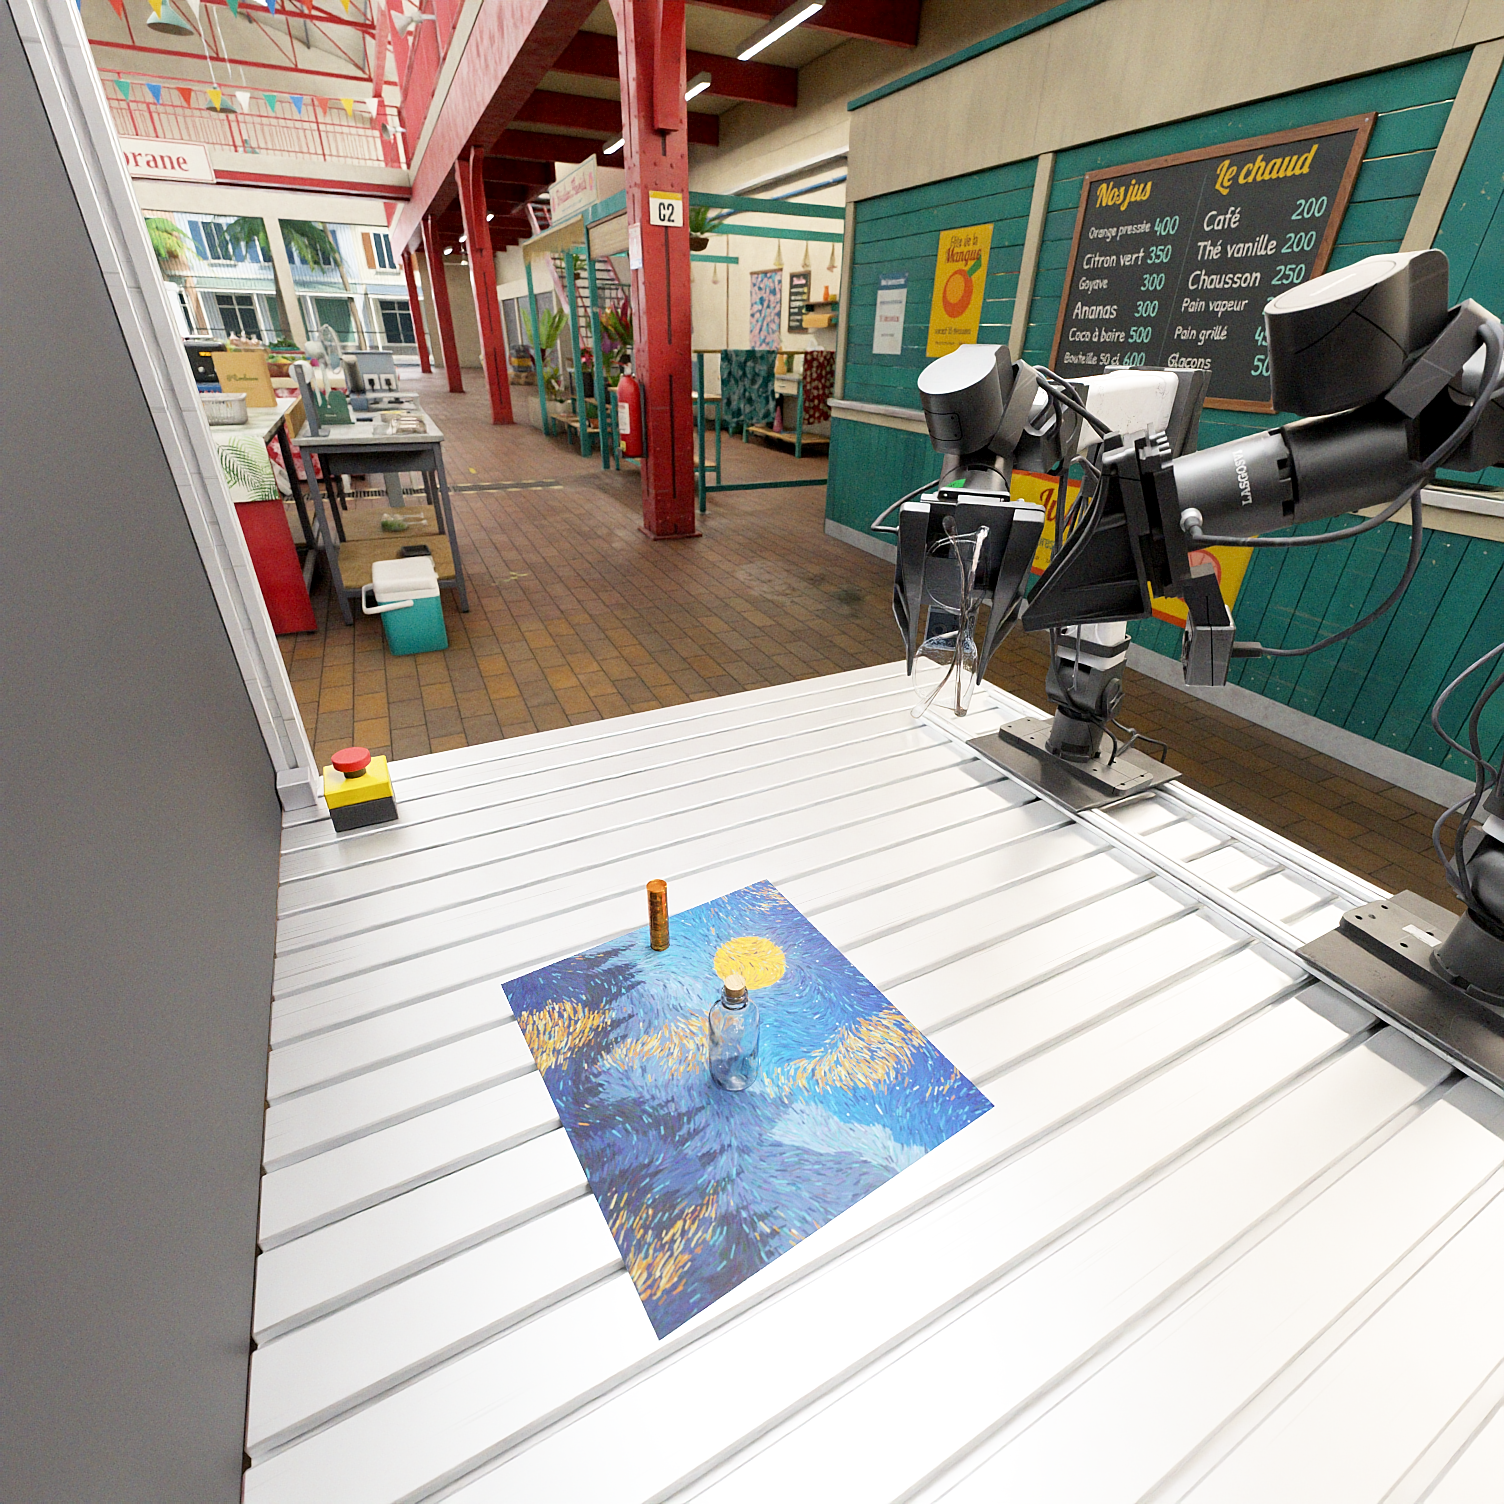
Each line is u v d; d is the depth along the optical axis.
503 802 0.927
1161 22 2.720
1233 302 2.703
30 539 0.391
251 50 22.701
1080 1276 0.467
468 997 0.652
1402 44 2.138
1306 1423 0.405
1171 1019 0.647
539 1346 0.429
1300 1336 0.441
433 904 0.757
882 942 0.722
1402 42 2.137
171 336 0.693
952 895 0.785
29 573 0.380
